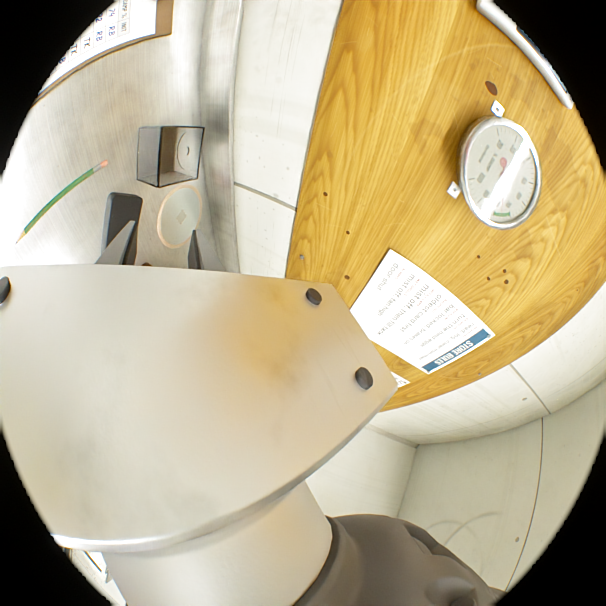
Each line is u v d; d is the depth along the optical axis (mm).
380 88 134
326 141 211
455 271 239
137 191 197
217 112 218
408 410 709
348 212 273
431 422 707
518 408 339
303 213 310
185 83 157
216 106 209
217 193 350
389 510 845
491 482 385
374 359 61
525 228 125
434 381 457
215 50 132
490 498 331
